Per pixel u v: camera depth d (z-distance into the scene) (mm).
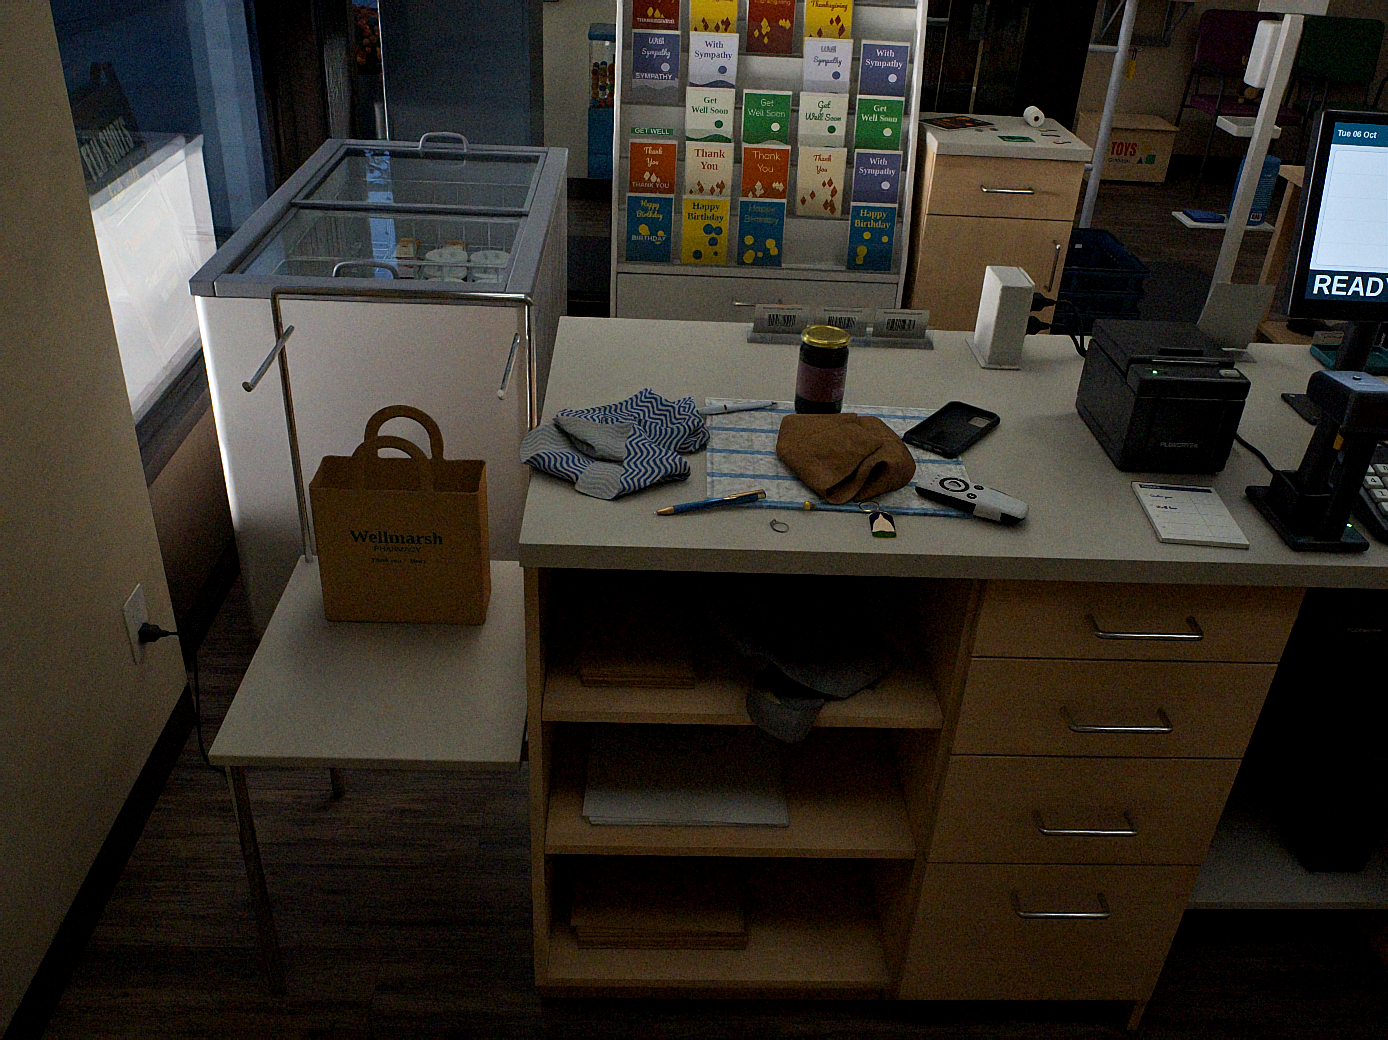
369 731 1651
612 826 1683
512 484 2405
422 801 2256
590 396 1685
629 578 1746
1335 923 2104
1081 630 1459
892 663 1602
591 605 1682
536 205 2677
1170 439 1539
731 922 1838
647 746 1813
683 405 1642
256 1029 1819
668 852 1661
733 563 1365
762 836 1681
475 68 3377
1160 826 1636
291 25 3204
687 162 3149
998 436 1640
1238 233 3629
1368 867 2010
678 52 3092
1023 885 1687
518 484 2405
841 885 1976
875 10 3102
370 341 2240
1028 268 3228
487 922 2020
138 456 2099
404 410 1793
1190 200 6333
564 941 1850
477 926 2011
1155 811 1621
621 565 1362
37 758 1762
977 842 1641
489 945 1979
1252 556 1398
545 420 1613
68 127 1799
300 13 3173
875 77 3131
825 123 3147
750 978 1808
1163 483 1530
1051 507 1475
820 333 1600
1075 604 1439
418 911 2032
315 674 1751
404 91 3403
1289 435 1692
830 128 3152
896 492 1480
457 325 2228
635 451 1494
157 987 1873
